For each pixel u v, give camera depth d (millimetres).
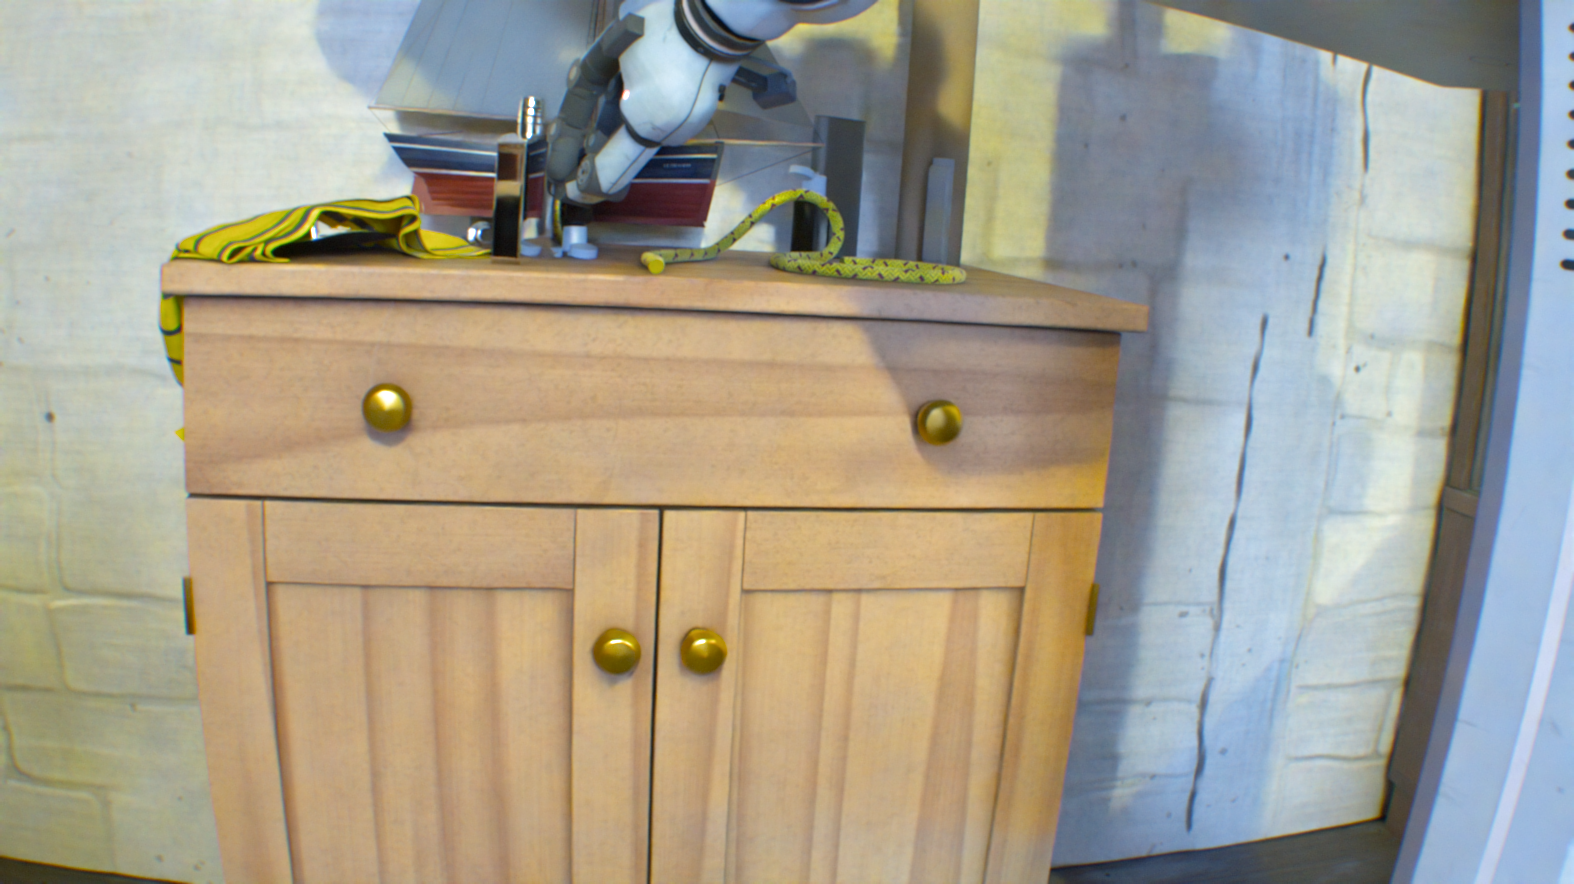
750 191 1306
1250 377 1485
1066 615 996
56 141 1112
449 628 886
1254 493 1516
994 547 970
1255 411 1496
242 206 1180
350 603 865
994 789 1020
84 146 1123
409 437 849
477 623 891
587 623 903
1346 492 1557
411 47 1059
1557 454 396
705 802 953
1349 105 1454
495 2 1082
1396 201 1499
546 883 942
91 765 1239
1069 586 992
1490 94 1471
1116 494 1471
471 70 1079
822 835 990
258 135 1172
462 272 823
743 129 1291
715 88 756
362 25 1177
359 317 825
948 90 1183
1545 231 397
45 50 1088
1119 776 1551
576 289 843
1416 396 1563
